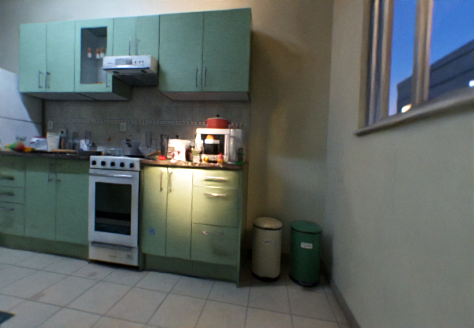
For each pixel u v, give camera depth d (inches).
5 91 94.91
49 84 95.62
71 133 108.92
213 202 72.48
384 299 42.39
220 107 94.76
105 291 66.16
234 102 93.60
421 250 32.92
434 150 31.10
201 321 56.18
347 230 62.69
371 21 57.19
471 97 24.29
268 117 91.49
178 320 56.11
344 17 72.33
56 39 94.49
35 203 85.75
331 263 76.31
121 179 77.26
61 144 102.50
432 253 30.75
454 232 27.31
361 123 58.12
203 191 73.04
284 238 91.30
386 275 42.01
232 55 80.61
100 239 79.33
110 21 89.53
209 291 68.82
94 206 79.51
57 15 109.48
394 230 39.97
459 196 26.80
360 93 58.02
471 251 24.98
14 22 114.41
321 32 87.02
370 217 49.27
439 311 29.16
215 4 94.65
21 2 113.34
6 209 86.27
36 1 111.62
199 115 96.57
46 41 95.58
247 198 92.83
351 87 63.75
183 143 85.16
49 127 110.83
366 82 57.70
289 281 76.89
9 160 87.66
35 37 96.47
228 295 67.33
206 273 76.11
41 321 53.48
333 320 59.00
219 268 75.21
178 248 75.09
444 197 29.05
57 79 94.81
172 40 84.78
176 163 72.92
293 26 88.93
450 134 28.47
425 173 32.69
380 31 55.63
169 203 75.37
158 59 86.11
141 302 62.13
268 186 92.07
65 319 54.50
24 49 97.68
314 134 88.29
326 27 86.65
